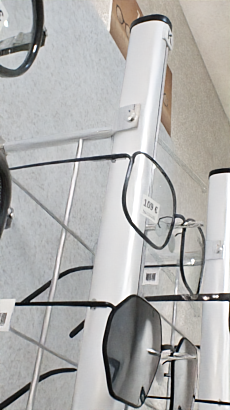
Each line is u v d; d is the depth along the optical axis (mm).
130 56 405
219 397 476
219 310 511
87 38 622
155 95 381
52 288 343
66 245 537
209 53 1406
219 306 513
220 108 1552
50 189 520
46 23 543
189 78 1301
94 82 628
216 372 486
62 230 362
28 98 501
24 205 479
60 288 520
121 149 363
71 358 527
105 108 648
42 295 492
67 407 513
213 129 1462
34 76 514
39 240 495
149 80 385
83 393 292
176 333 1060
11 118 474
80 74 598
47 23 545
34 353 473
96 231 598
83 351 305
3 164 176
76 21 602
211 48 1390
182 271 334
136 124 366
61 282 523
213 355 494
